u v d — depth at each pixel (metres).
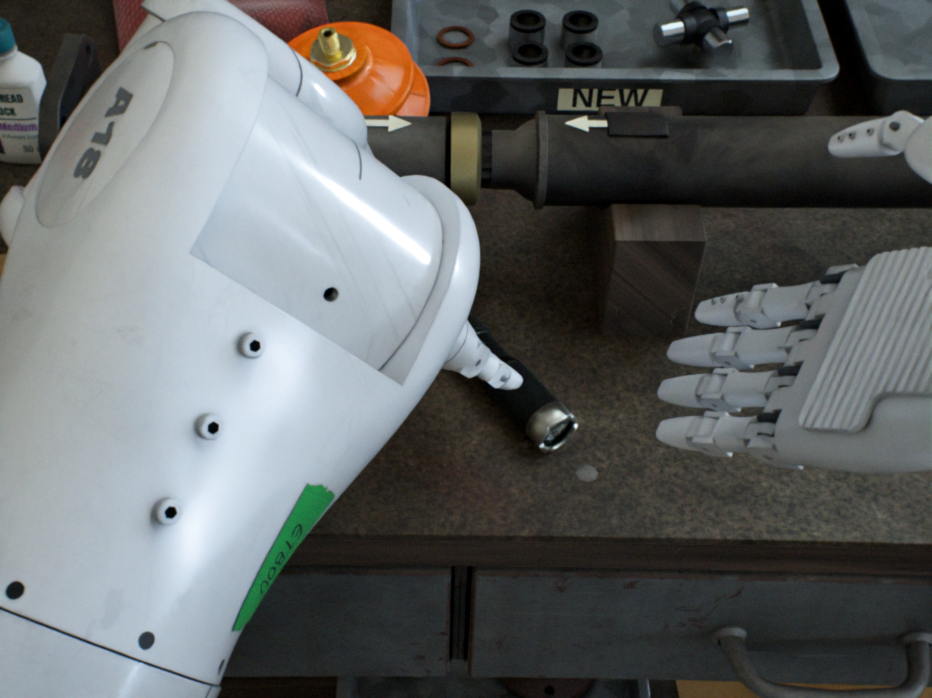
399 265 0.313
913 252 0.412
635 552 0.627
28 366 0.276
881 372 0.393
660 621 0.723
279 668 0.763
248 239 0.288
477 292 0.724
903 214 0.781
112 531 0.268
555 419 0.626
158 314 0.269
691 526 0.614
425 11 0.923
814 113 0.851
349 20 0.917
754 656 0.753
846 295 0.435
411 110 0.781
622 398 0.670
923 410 0.375
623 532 0.610
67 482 0.268
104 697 0.263
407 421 0.655
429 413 0.659
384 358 0.318
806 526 0.616
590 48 0.863
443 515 0.614
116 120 0.297
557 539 0.609
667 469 0.638
